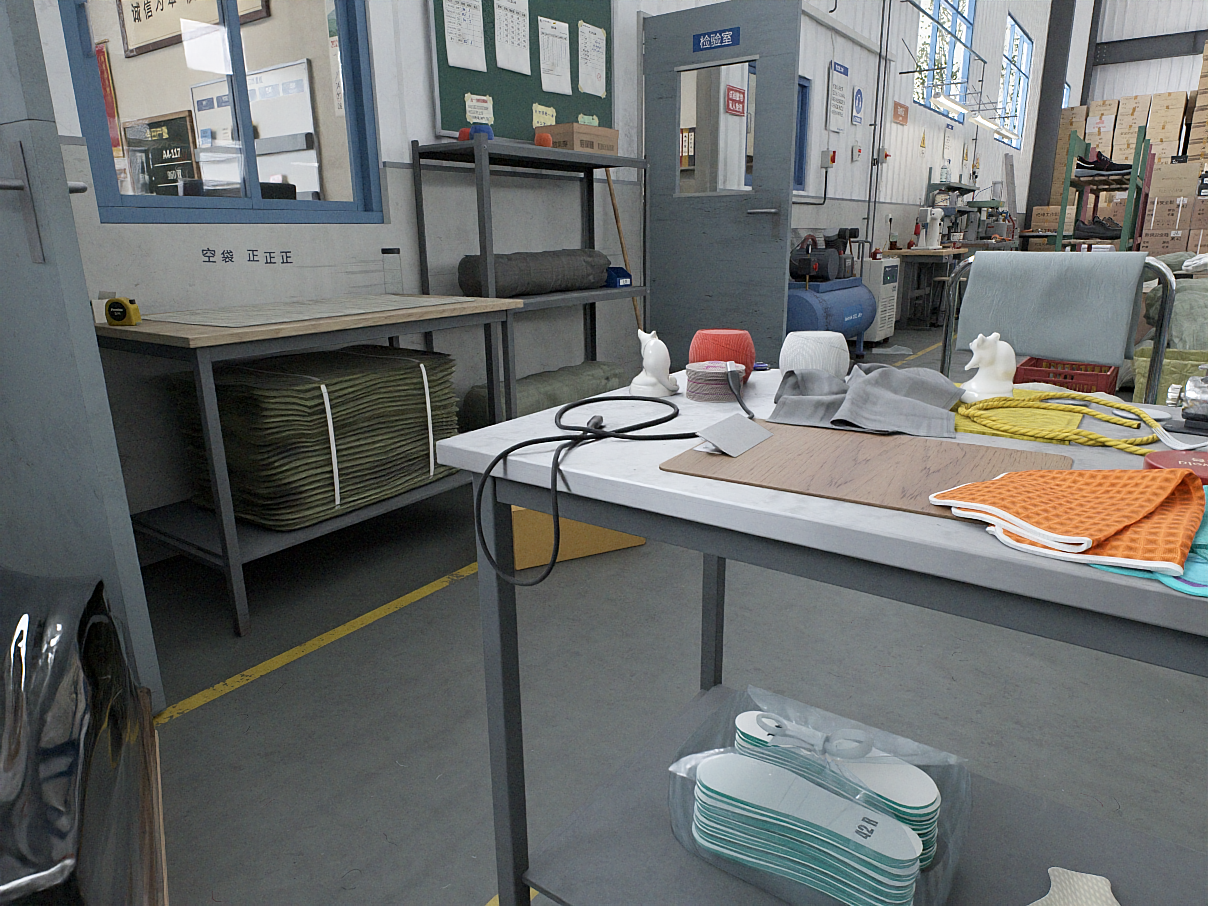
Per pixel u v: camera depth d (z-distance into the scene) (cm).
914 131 807.2
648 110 410.0
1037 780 140.0
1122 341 187.8
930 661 179.0
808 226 615.3
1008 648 184.1
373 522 270.3
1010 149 1239.1
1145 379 367.9
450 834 129.1
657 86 403.8
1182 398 81.8
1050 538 51.3
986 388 92.8
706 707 130.1
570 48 356.5
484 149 273.6
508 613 86.9
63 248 134.8
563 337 385.4
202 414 179.1
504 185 336.9
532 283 318.7
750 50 370.8
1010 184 1200.0
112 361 221.1
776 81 366.8
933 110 862.8
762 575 224.9
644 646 187.1
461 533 259.4
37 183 131.3
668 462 71.8
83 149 207.6
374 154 285.6
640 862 98.2
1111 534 49.8
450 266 318.7
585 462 73.2
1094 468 69.4
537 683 172.3
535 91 342.1
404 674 176.4
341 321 200.7
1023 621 54.1
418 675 176.0
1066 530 51.6
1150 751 147.3
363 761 147.3
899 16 719.7
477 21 309.4
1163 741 150.1
